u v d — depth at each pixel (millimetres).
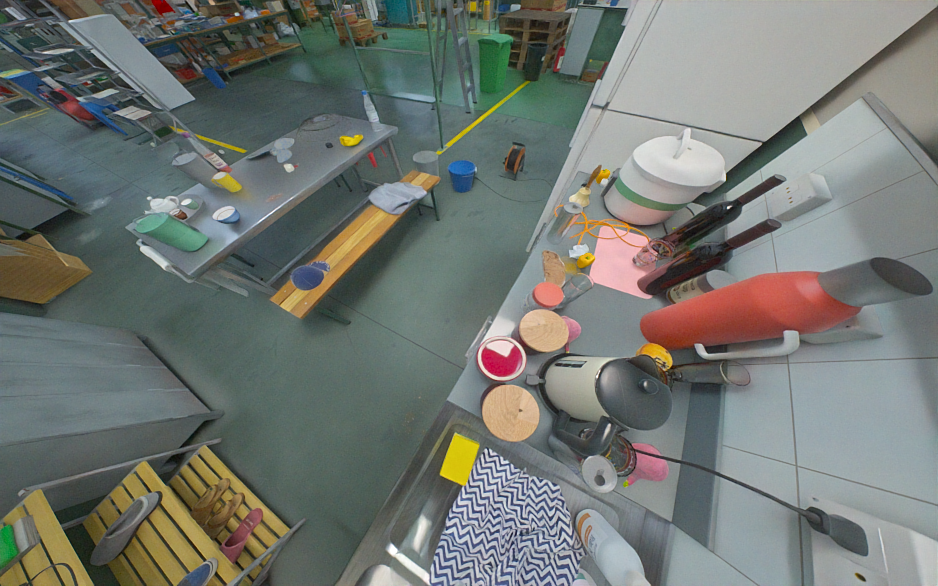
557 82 3522
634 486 402
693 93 593
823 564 208
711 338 400
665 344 499
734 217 480
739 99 560
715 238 647
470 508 435
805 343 339
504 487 437
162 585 664
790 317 289
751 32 465
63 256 1752
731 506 319
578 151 886
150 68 3219
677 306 463
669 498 390
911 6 360
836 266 349
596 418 331
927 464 199
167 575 676
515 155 1979
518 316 585
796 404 313
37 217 1953
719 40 496
